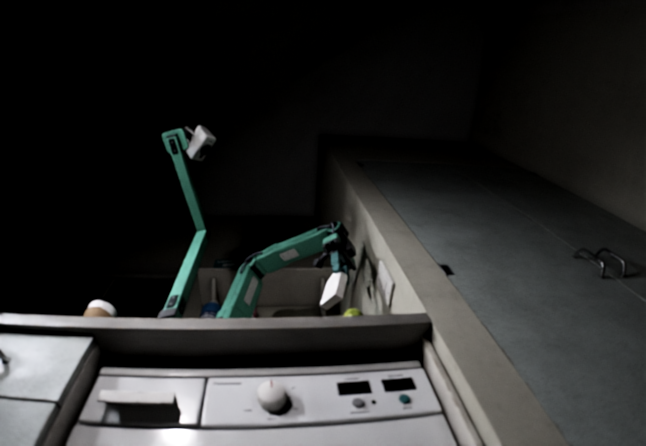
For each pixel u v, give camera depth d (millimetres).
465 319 659
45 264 1817
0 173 2162
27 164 2165
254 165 2370
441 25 2075
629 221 1214
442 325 641
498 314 677
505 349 587
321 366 624
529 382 517
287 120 2258
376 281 989
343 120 2296
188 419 503
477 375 531
